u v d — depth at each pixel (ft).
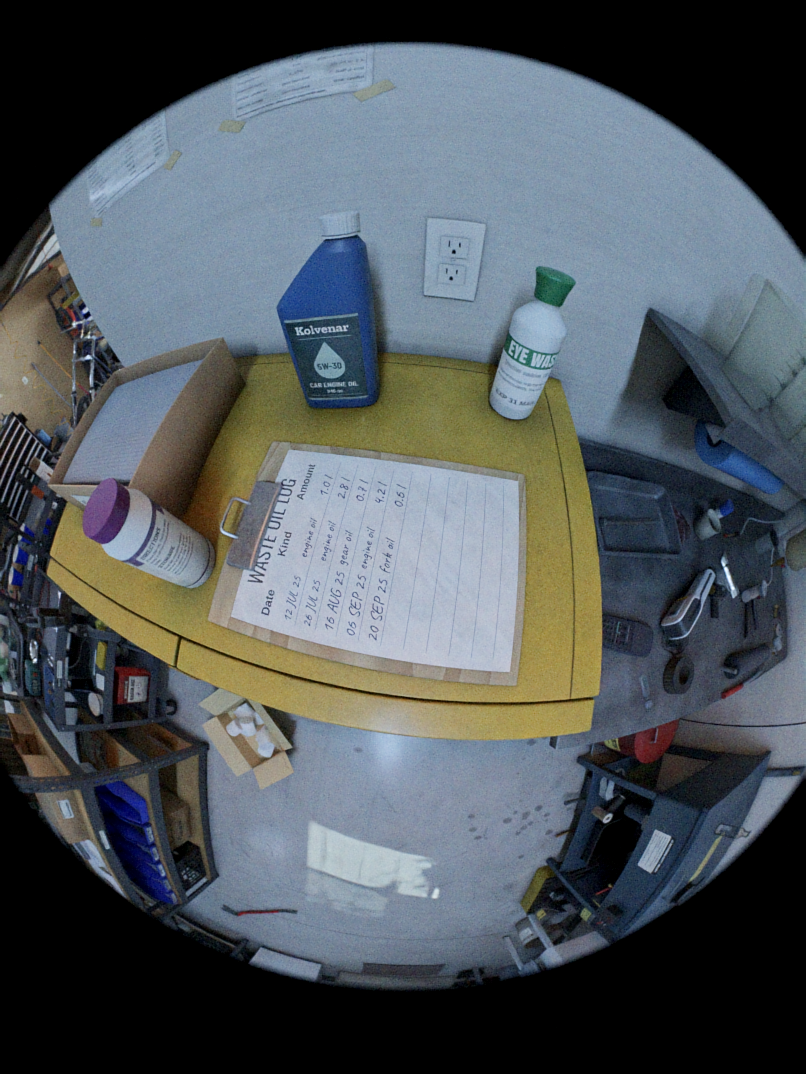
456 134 0.340
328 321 0.782
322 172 0.508
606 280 0.759
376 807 2.943
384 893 1.941
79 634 1.513
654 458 1.672
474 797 3.010
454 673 0.747
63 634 1.442
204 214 0.561
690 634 1.367
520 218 0.638
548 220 0.610
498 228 0.703
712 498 1.786
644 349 0.985
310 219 0.711
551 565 0.894
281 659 0.763
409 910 1.655
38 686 0.991
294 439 1.105
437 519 0.942
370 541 0.909
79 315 4.179
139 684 2.656
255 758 3.108
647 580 1.566
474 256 0.831
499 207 0.615
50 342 3.784
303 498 0.971
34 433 4.494
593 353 1.125
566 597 0.847
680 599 1.406
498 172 0.471
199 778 2.632
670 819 0.859
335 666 0.762
